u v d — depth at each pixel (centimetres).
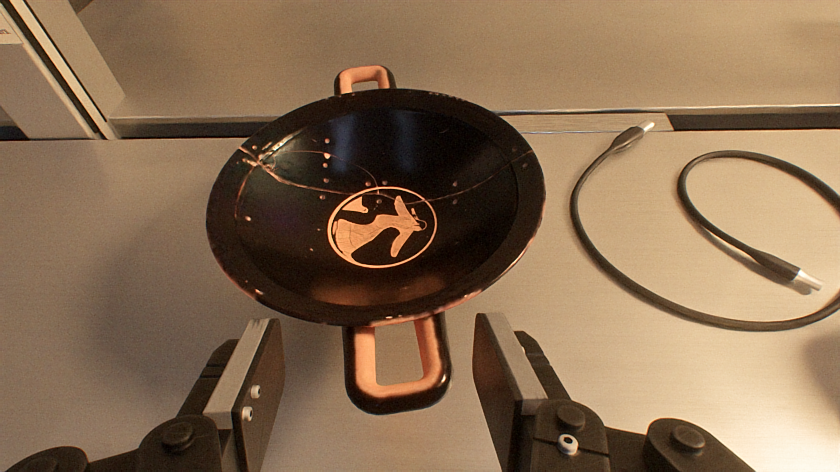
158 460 7.2
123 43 48.8
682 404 21.3
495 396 10.4
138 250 29.4
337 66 43.2
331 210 26.3
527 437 8.7
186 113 39.4
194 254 28.9
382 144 28.0
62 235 30.6
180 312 26.1
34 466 6.9
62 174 34.8
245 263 20.3
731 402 21.3
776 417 20.7
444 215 25.4
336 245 24.7
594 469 7.2
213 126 39.8
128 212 31.7
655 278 25.9
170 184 33.4
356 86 40.8
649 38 43.6
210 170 34.2
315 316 17.8
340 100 27.9
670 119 37.1
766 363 22.4
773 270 25.4
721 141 33.3
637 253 27.1
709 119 36.9
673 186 30.6
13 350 25.1
